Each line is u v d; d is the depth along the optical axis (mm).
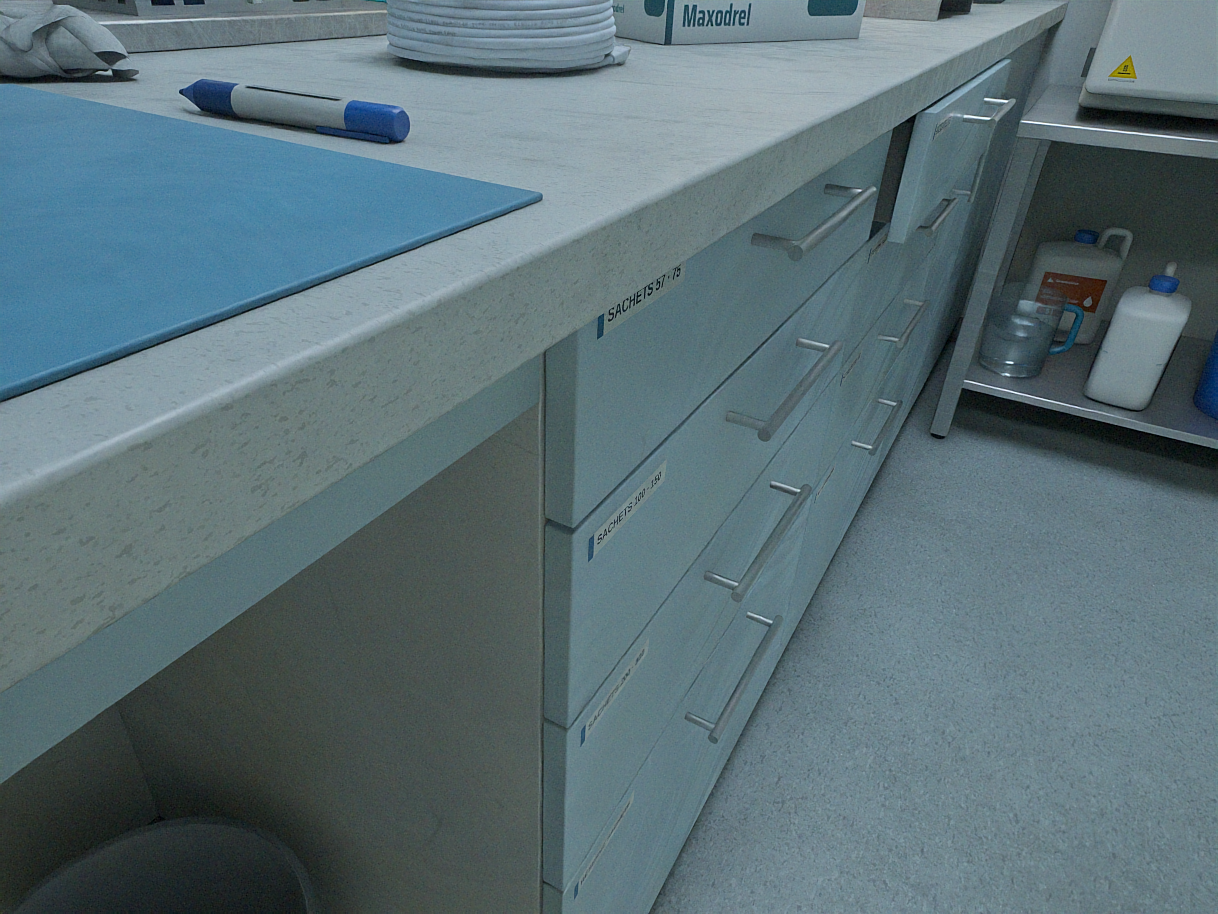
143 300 200
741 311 547
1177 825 1122
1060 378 1935
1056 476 1867
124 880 726
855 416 1155
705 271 465
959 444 1972
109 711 856
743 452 663
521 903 614
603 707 536
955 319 2288
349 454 208
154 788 923
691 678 737
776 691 1286
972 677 1331
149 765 896
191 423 164
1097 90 1557
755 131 441
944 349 2451
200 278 214
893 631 1413
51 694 206
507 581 451
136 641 223
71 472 146
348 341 196
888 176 851
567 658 459
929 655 1368
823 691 1290
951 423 2060
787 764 1172
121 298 201
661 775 745
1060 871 1057
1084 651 1394
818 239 523
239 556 246
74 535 150
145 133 354
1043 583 1542
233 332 194
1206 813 1141
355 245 243
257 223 256
